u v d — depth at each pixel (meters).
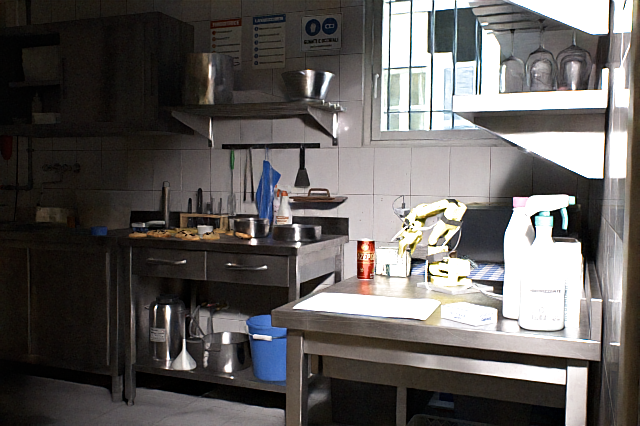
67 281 3.424
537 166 3.131
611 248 1.075
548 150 1.381
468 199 3.262
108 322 3.347
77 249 3.351
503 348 1.281
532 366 1.290
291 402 1.485
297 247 2.865
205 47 3.800
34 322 3.524
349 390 3.050
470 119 1.500
